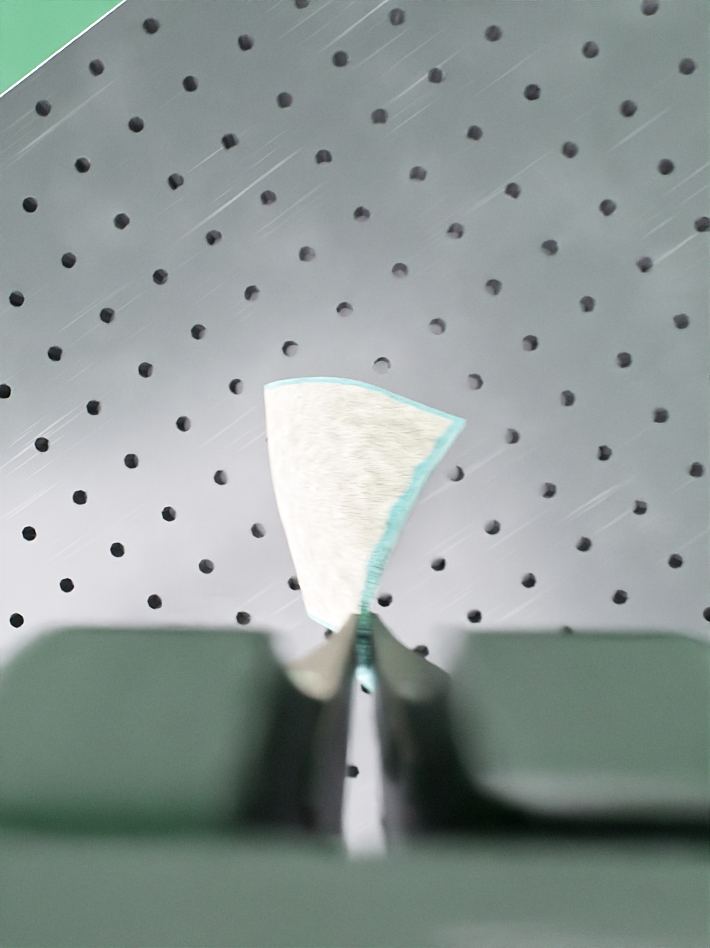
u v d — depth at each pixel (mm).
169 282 281
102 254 281
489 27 270
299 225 277
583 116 270
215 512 288
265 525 288
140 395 285
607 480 282
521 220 274
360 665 123
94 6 265
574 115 271
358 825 297
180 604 292
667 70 268
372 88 272
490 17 268
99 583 292
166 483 288
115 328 283
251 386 283
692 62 269
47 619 294
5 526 291
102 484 289
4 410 287
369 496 150
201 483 287
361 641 123
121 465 288
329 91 273
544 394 280
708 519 282
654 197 272
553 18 268
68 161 278
